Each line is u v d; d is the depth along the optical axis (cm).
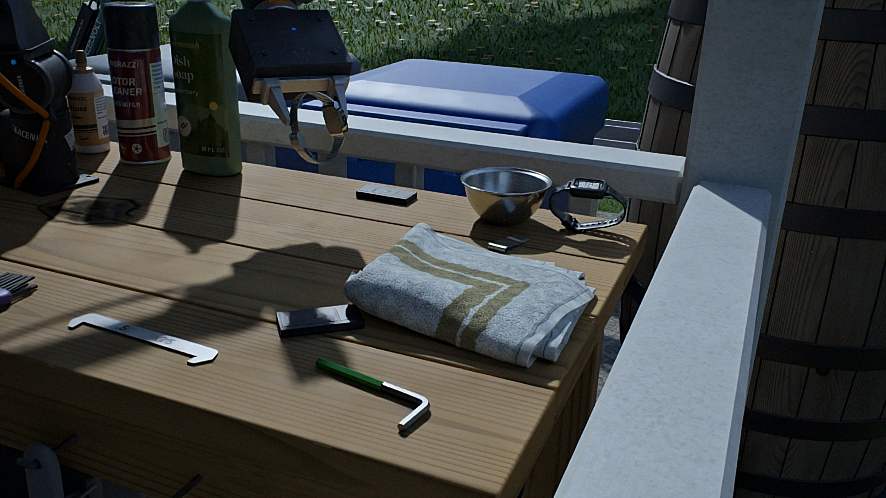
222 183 98.8
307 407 53.5
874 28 100.5
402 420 51.4
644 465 40.5
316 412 53.0
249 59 81.4
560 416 94.0
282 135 110.5
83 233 81.8
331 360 59.4
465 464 48.3
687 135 117.8
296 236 82.8
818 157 105.9
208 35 94.4
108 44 100.2
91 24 381.2
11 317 64.2
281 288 70.8
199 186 97.5
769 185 86.5
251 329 63.5
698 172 88.9
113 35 99.2
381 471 48.5
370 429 51.4
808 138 105.9
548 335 59.9
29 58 88.0
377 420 52.3
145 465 61.7
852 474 125.3
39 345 60.2
